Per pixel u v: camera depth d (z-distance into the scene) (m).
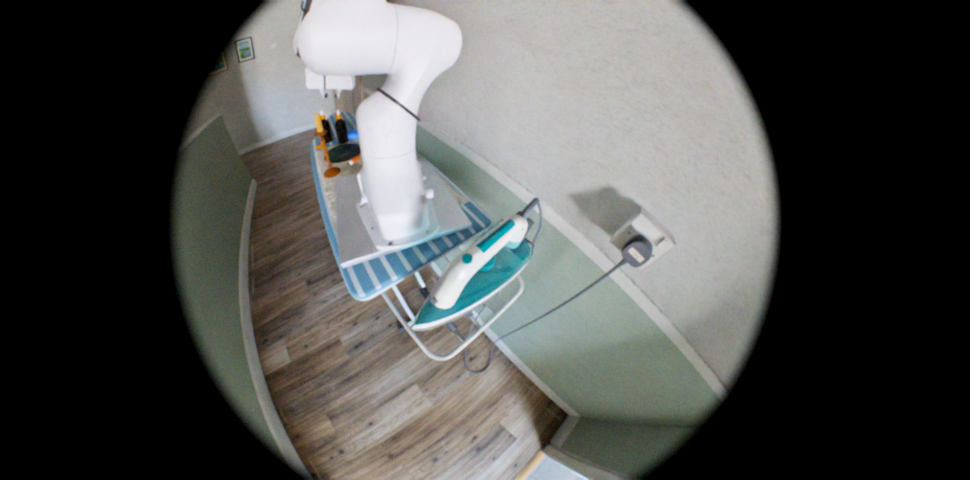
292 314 0.776
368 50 0.153
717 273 0.154
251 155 1.637
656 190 0.215
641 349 0.308
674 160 0.177
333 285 0.993
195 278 0.308
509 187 0.453
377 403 0.632
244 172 1.084
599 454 0.343
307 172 1.636
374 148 0.271
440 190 0.477
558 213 0.382
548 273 0.477
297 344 0.680
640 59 0.148
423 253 0.361
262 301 0.733
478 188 0.554
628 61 0.162
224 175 0.734
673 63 0.116
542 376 0.764
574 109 0.265
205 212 0.481
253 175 1.401
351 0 0.098
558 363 0.609
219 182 0.661
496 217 0.548
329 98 2.292
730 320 0.131
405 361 0.826
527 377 0.872
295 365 0.600
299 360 0.628
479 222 0.450
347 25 0.115
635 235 0.240
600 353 0.421
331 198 0.399
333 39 0.118
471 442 0.582
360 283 0.288
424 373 0.805
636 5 0.102
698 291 0.186
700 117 0.122
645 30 0.117
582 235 0.352
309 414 0.459
